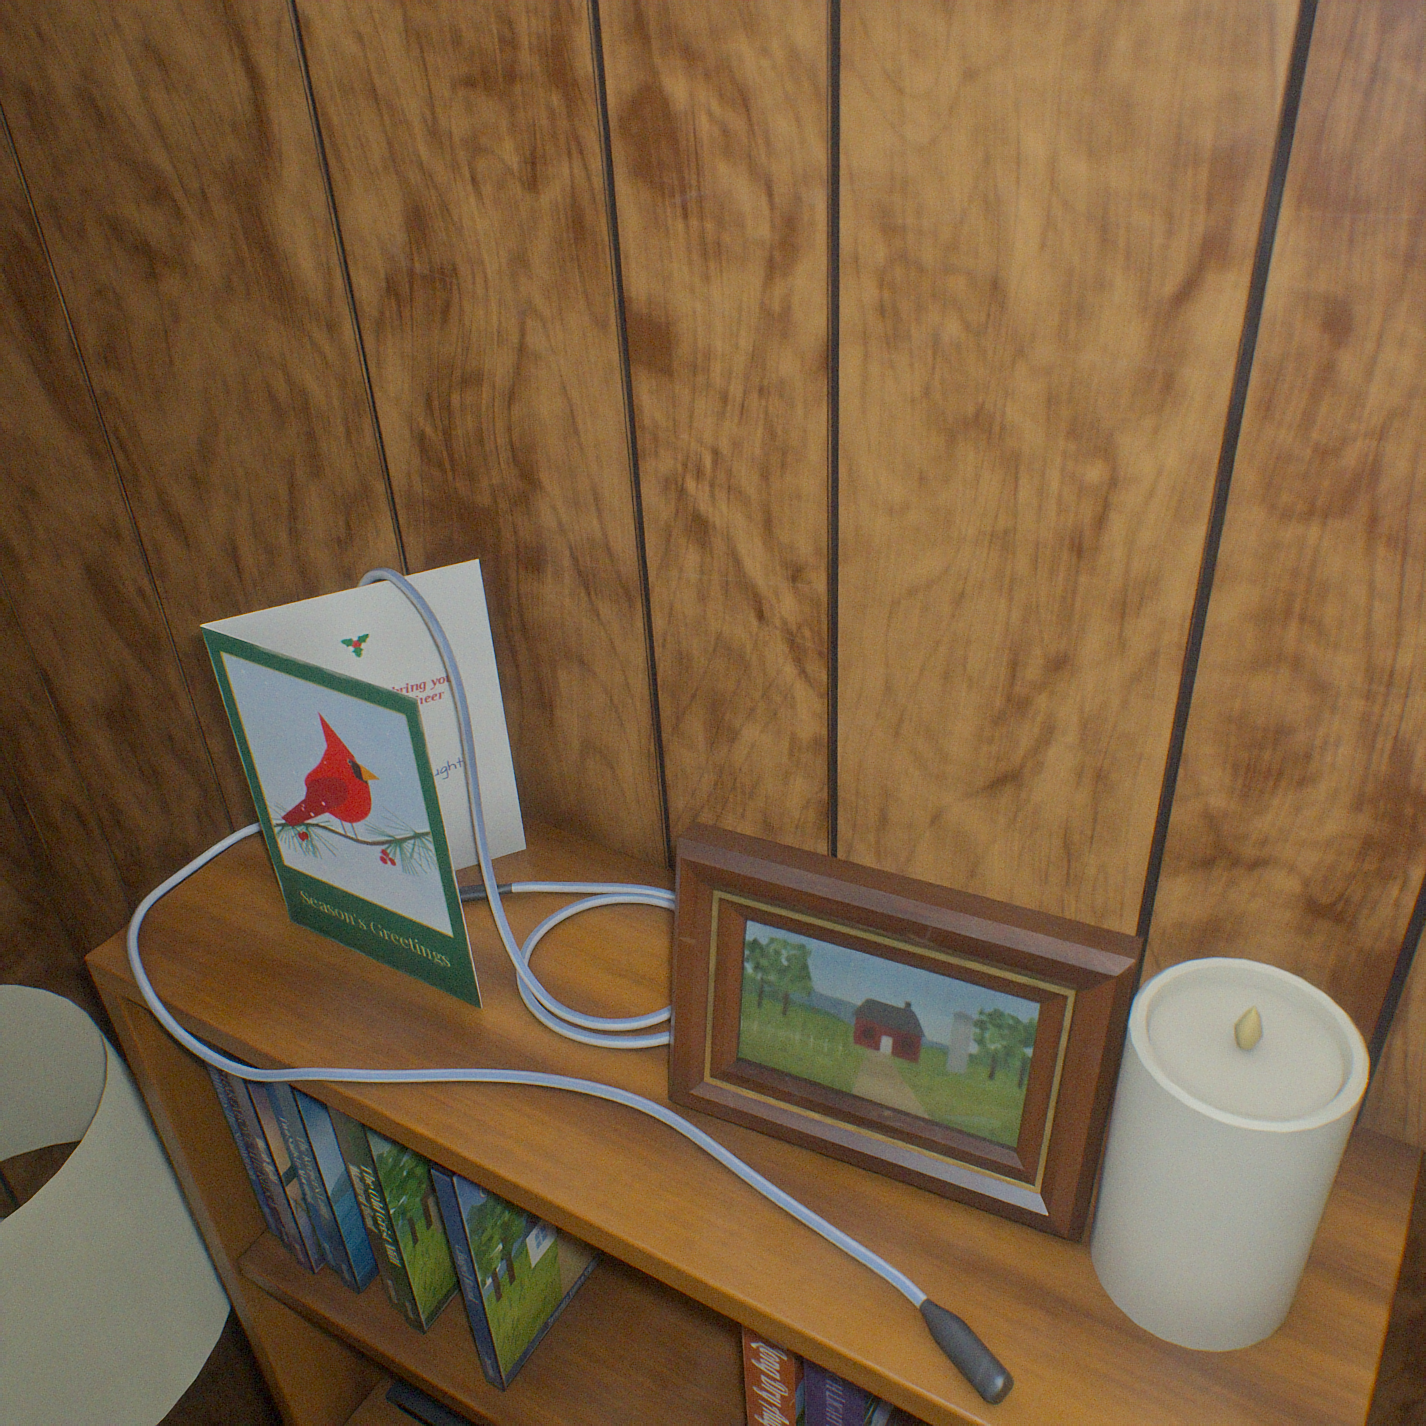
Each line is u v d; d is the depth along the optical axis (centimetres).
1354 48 37.9
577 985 66.1
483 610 66.1
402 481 67.8
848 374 51.6
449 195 57.0
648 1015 63.6
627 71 49.8
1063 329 46.4
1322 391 43.0
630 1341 77.7
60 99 66.4
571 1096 60.6
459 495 66.2
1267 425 44.5
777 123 47.9
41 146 68.9
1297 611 47.2
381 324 63.0
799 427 54.0
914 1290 51.2
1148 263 43.8
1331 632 47.0
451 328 60.8
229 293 67.3
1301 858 52.2
